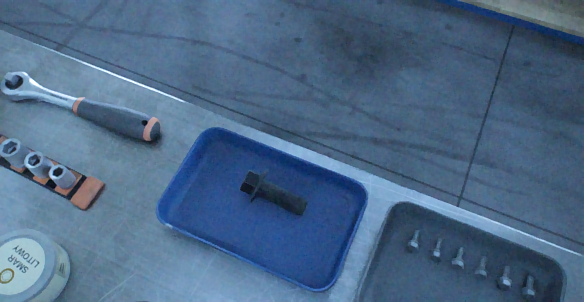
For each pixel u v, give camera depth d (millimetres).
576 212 1399
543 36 1706
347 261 480
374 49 1690
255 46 1705
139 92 579
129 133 535
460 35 1714
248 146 527
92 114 543
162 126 557
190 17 1773
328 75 1641
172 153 540
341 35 1722
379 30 1730
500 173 1460
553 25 1477
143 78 1646
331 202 505
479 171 1464
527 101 1580
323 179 512
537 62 1653
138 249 489
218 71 1656
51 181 519
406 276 468
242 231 492
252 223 496
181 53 1695
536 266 467
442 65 1653
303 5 1792
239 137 522
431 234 488
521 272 468
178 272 477
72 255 487
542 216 1394
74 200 505
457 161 1481
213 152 535
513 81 1618
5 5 1815
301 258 478
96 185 513
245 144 527
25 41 619
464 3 1548
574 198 1419
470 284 464
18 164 514
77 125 559
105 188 521
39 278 442
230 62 1673
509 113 1559
